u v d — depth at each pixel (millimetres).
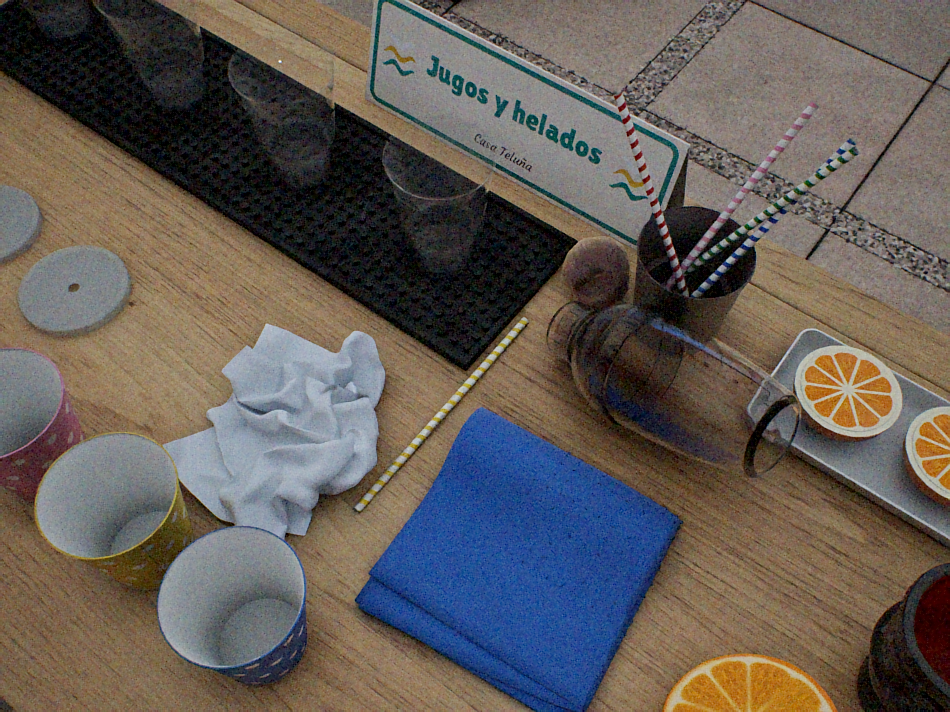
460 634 582
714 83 2186
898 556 625
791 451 655
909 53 2258
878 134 2110
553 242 755
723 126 2112
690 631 595
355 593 603
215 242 752
